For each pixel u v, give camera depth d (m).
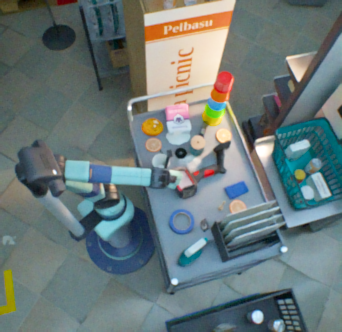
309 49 3.151
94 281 2.325
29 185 1.005
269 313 1.849
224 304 2.144
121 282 2.328
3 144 2.695
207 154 1.763
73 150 2.692
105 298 2.285
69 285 2.310
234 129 1.823
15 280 2.312
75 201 2.535
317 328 2.247
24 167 0.936
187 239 1.594
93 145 2.713
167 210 1.645
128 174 1.257
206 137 1.800
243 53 3.108
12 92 2.881
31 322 2.215
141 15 1.478
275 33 3.213
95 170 1.216
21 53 3.040
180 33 1.558
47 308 2.251
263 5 3.348
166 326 2.076
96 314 2.246
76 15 3.228
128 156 2.686
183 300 2.294
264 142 2.062
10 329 2.195
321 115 1.972
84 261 2.373
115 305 2.270
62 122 2.784
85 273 2.343
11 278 2.315
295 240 2.469
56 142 2.714
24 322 2.214
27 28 3.152
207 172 1.669
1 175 2.596
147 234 2.409
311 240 2.472
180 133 1.780
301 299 2.315
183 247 1.580
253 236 1.426
